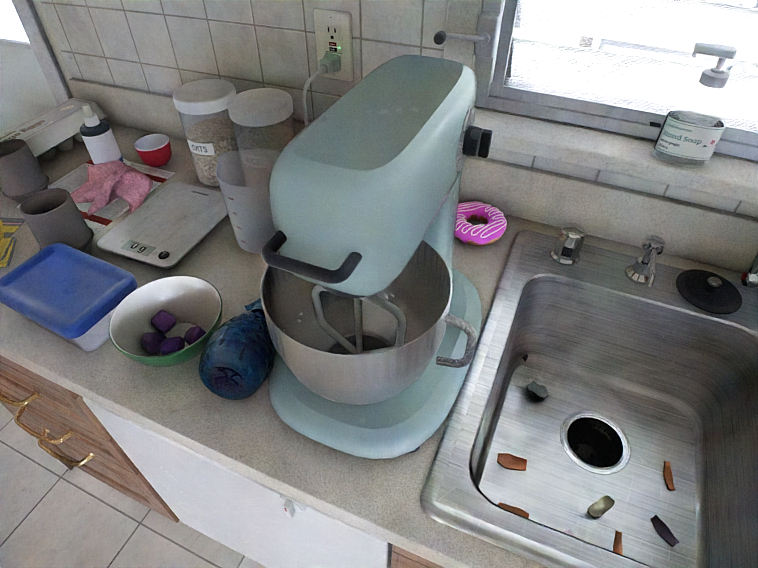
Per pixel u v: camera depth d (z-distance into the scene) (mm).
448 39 746
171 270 801
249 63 929
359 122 421
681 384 809
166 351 631
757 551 550
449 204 583
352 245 377
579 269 793
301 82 911
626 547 663
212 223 862
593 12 717
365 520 516
